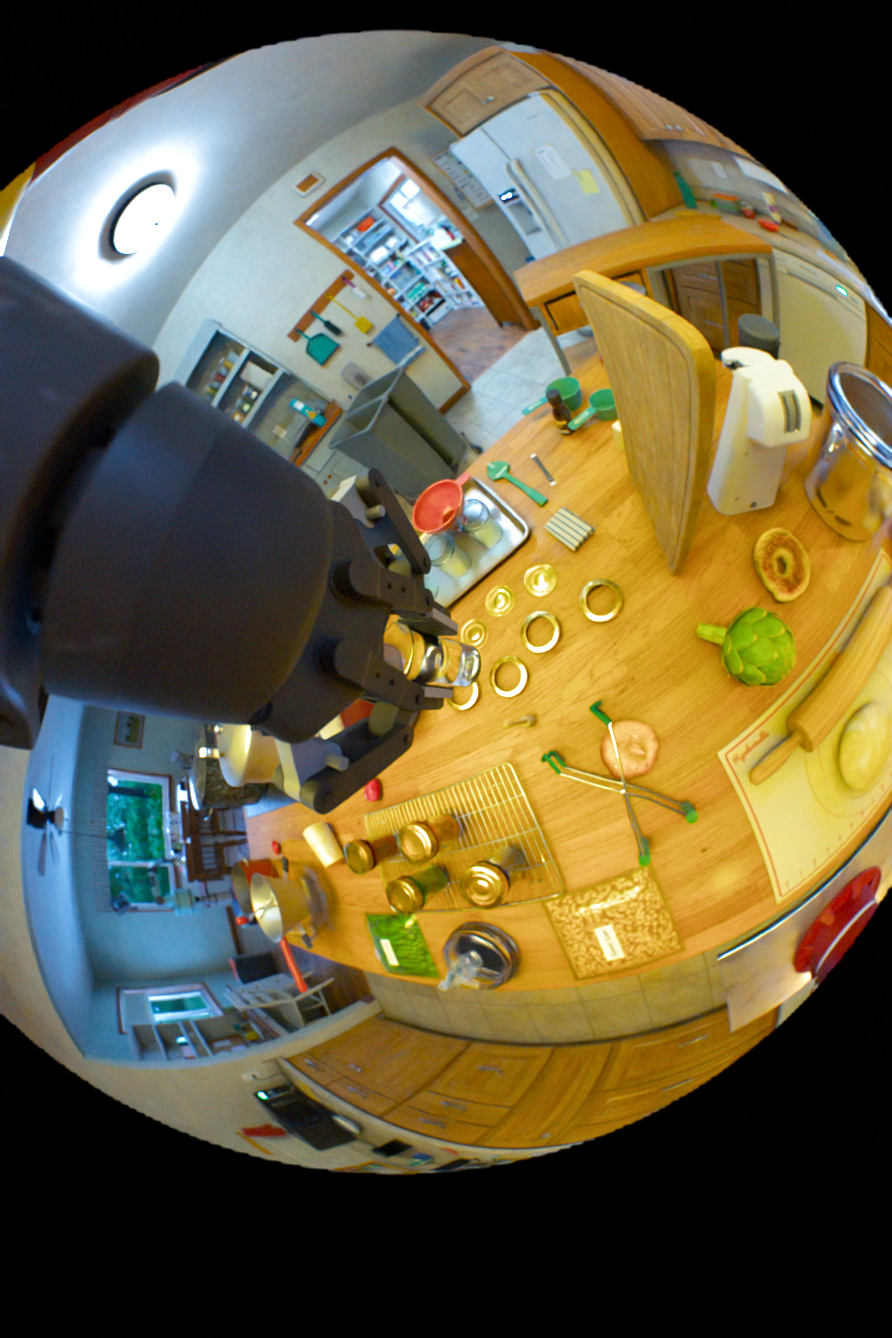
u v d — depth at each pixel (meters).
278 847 0.770
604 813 0.296
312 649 0.084
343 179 0.679
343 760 0.087
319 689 0.084
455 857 0.420
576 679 0.401
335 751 0.094
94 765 2.668
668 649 0.311
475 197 0.875
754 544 0.232
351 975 1.157
